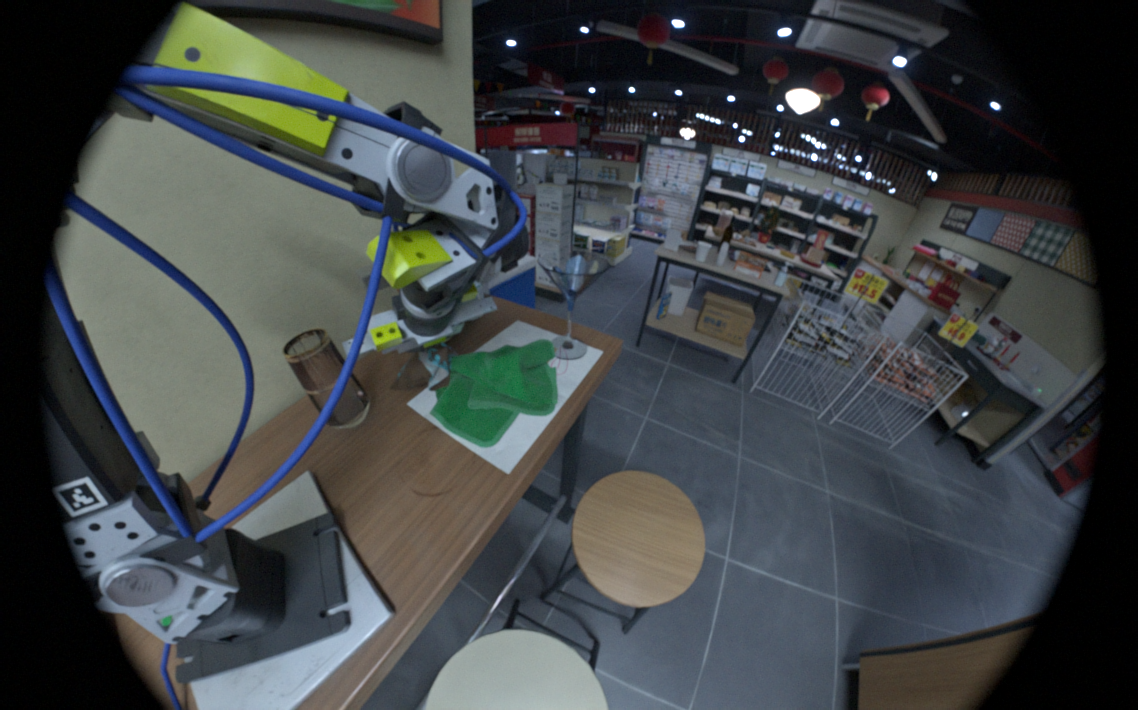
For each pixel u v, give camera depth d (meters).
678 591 0.435
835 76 1.428
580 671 0.330
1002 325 1.194
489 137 2.140
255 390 0.300
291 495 0.241
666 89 3.166
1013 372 1.024
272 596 0.144
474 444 0.347
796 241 3.660
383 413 0.370
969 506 0.971
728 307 1.820
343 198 0.116
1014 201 0.999
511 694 0.295
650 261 3.981
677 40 2.490
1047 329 0.761
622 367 1.969
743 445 1.472
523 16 2.223
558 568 0.960
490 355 0.425
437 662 0.649
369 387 0.407
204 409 0.234
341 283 0.384
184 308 0.190
